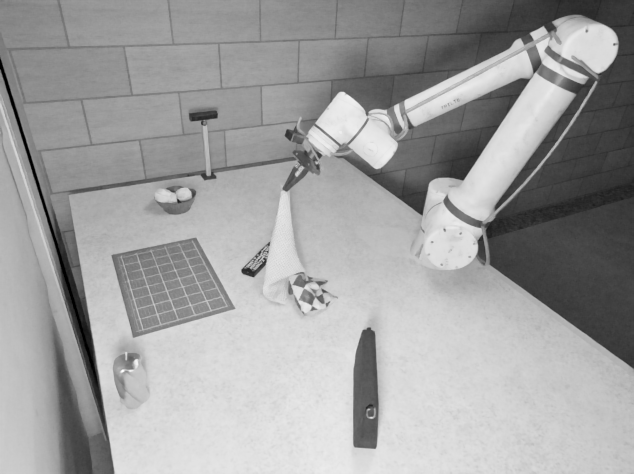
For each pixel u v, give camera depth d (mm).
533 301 1561
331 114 1333
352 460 1043
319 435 1092
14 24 1761
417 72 2735
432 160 3156
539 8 2933
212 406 1144
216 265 1634
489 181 1321
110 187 2226
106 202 1971
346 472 1019
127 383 1074
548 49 1198
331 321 1422
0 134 1243
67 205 2174
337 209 2026
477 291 1586
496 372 1284
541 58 1262
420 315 1467
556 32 1192
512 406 1191
